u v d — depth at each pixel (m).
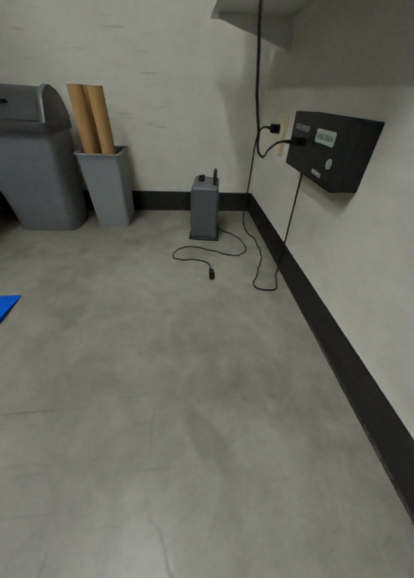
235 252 0.995
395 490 0.407
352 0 0.486
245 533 0.357
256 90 0.356
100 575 0.319
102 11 0.833
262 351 0.614
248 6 0.660
